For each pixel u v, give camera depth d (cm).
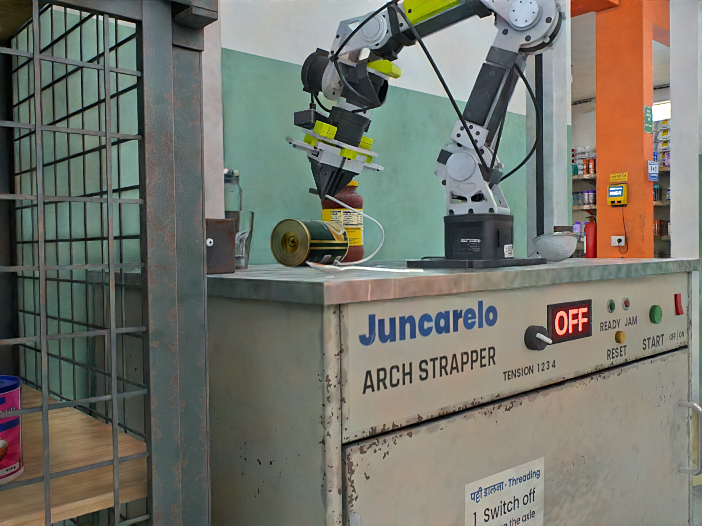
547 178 138.2
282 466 67.0
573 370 92.5
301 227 105.7
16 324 97.2
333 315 62.1
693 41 287.8
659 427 111.8
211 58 81.9
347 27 103.3
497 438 79.9
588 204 706.3
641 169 583.2
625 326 103.3
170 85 52.1
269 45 132.6
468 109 94.5
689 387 121.2
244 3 128.5
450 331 73.9
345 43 99.5
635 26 584.0
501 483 80.4
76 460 59.4
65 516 49.1
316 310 62.3
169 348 52.2
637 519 106.3
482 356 78.0
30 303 102.2
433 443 71.8
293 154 136.9
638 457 106.4
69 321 80.0
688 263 117.5
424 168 164.8
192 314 54.9
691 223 290.3
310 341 63.1
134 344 93.1
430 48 166.1
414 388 69.9
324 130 102.6
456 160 95.1
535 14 89.2
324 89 106.9
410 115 161.2
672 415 115.5
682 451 118.6
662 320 112.8
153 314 51.2
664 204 637.9
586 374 99.1
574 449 92.5
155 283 51.3
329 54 105.0
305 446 64.1
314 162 106.6
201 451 55.5
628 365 104.2
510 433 81.8
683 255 293.1
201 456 55.5
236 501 73.8
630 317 104.5
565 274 88.6
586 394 94.7
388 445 67.0
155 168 51.3
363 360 64.8
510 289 81.9
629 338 104.3
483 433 78.0
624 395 102.9
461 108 174.7
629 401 104.1
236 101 127.4
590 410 95.5
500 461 80.3
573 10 630.6
